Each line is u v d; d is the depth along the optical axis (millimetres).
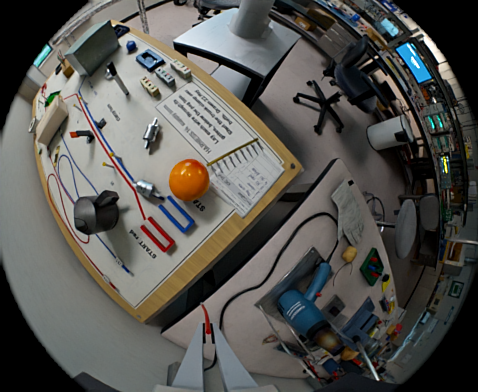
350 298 468
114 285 293
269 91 1253
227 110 347
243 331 385
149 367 190
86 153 277
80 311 169
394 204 1646
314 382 398
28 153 173
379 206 1547
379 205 1547
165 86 316
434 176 875
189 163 274
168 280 324
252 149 359
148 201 317
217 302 370
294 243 408
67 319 113
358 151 1460
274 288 394
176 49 433
